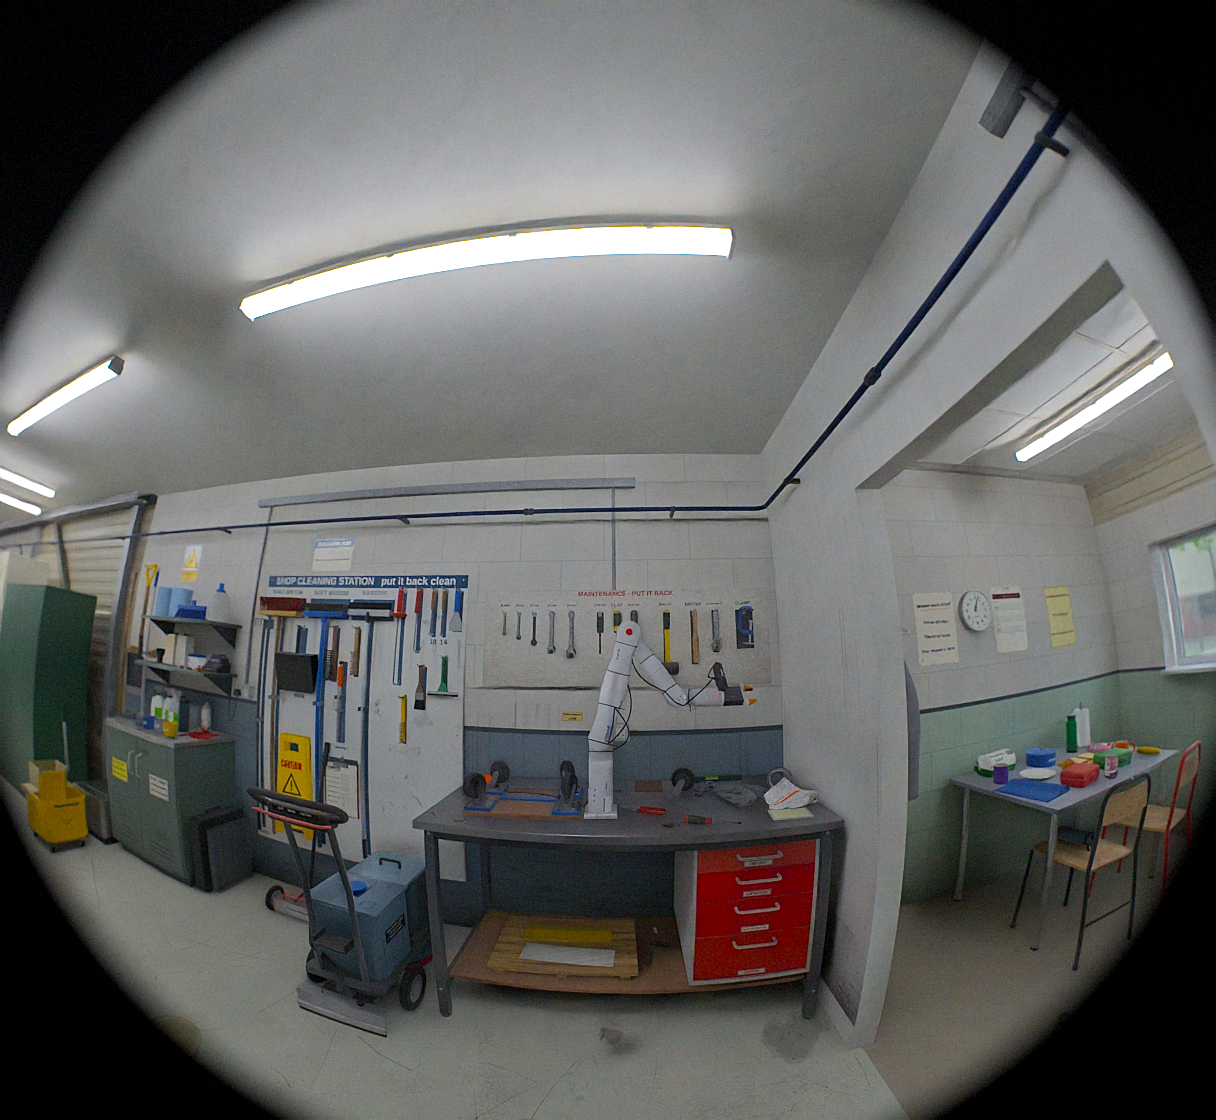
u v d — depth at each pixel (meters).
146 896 1.142
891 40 0.389
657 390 1.739
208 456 2.009
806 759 1.625
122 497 2.291
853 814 1.192
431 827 1.248
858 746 1.222
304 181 0.706
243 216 0.742
